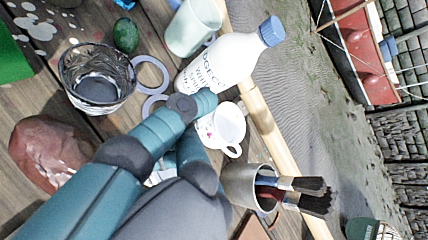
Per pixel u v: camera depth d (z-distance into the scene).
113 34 0.276
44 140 0.174
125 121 0.282
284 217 0.514
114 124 0.271
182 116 0.065
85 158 0.200
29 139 0.168
